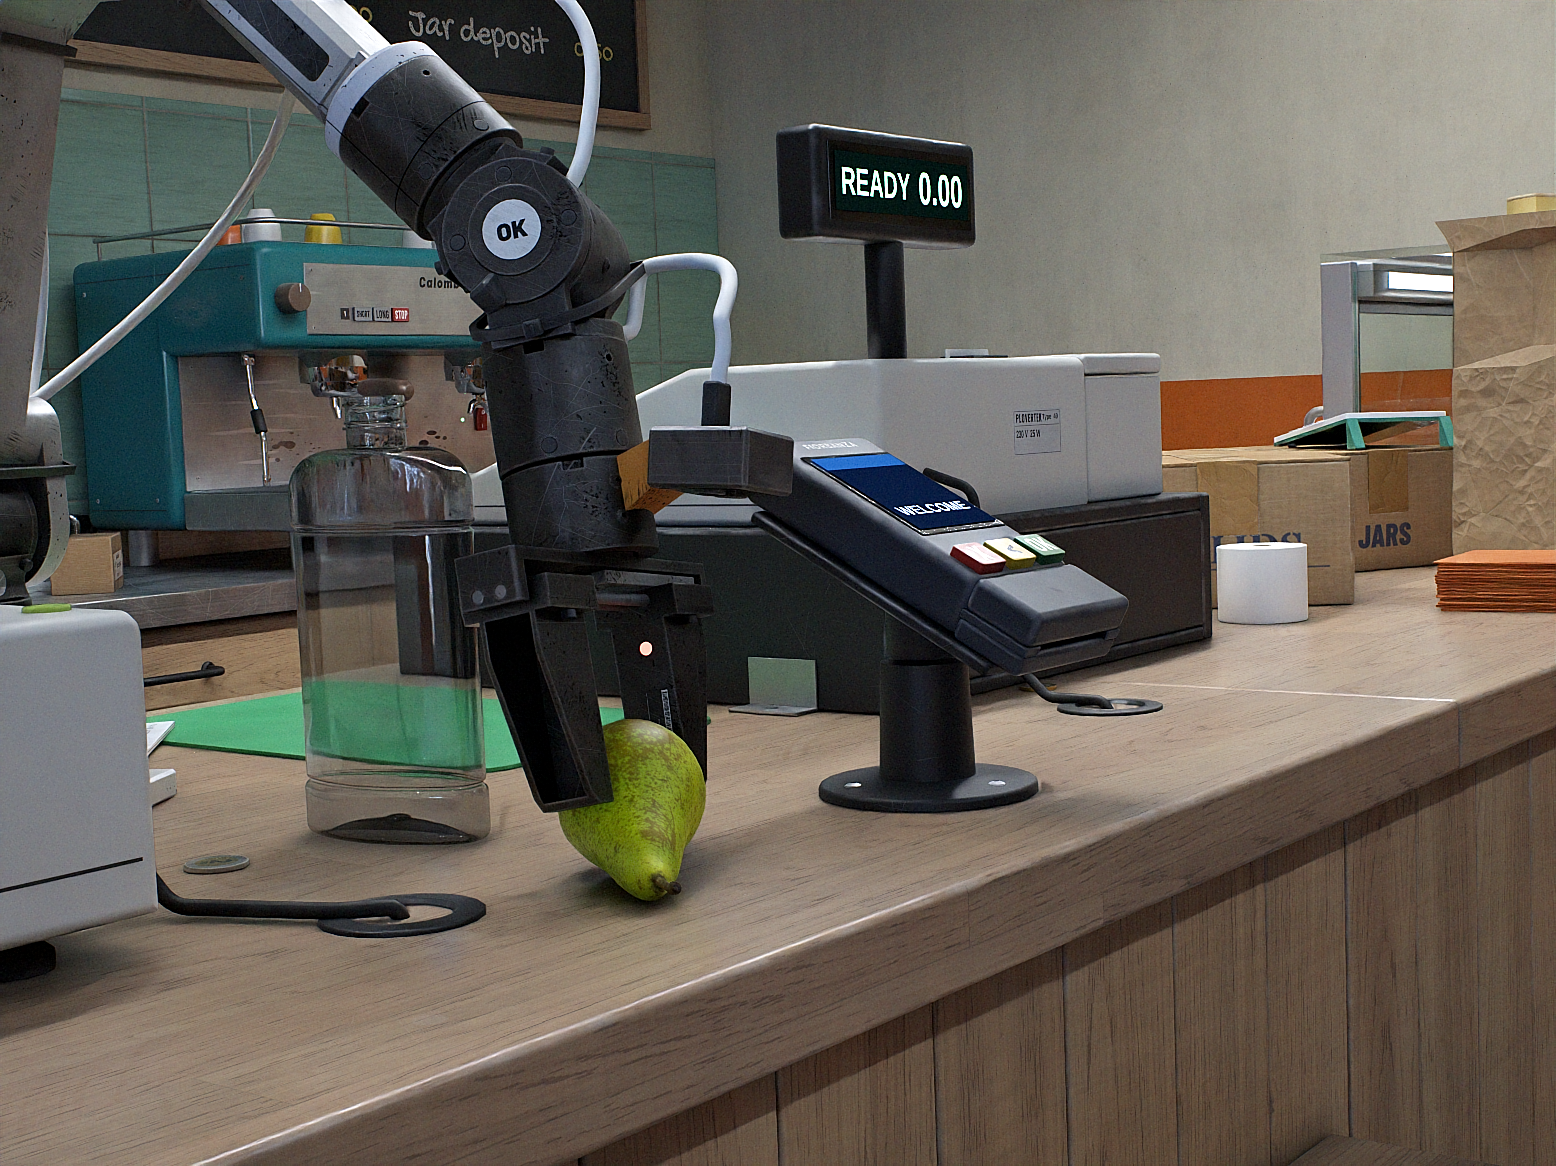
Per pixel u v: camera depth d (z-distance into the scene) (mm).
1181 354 3784
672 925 731
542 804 781
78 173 3198
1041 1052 882
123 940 741
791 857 835
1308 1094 1099
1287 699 1208
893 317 1276
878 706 1205
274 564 3093
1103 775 988
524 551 762
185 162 3350
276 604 2748
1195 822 924
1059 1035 894
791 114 4261
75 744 686
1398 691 1222
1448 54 3446
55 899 681
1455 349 1940
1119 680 1317
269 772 1092
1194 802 924
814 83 4220
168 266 2998
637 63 4169
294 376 3200
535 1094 601
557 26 3992
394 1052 596
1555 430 1877
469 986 663
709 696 1282
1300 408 3656
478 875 824
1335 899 1122
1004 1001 858
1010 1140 864
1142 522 1435
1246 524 1716
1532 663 1320
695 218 4341
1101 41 3825
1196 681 1298
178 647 2656
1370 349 3570
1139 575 1434
